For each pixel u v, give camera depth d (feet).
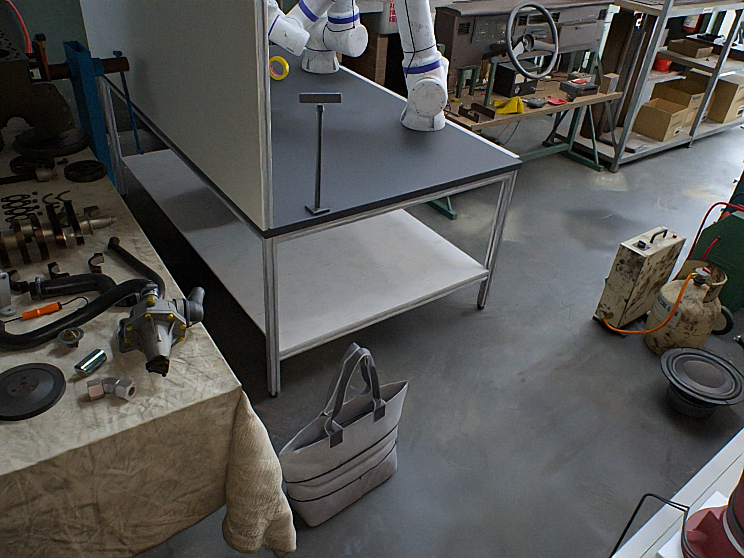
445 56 10.806
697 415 7.781
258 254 8.820
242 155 5.926
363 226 9.714
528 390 8.020
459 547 6.105
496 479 6.817
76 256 5.320
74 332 4.371
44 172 6.295
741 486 3.010
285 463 5.622
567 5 11.696
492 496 6.629
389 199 6.883
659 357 8.782
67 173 6.425
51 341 4.421
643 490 6.847
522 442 7.285
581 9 12.133
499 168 7.774
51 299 4.812
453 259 9.112
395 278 8.585
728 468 3.910
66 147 6.932
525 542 6.206
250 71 5.241
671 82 16.710
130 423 3.855
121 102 13.572
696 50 15.315
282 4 14.440
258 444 4.405
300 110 8.930
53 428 3.784
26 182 6.346
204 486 4.507
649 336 8.874
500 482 6.788
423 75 7.673
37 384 3.977
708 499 3.647
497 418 7.571
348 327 7.690
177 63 6.680
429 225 11.440
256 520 4.674
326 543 6.031
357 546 6.030
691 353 8.086
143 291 4.453
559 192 13.052
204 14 5.693
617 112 15.011
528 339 8.890
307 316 7.737
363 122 8.726
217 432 4.257
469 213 11.955
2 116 6.378
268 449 4.532
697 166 14.854
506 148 14.865
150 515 4.328
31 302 4.763
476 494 6.634
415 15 7.318
